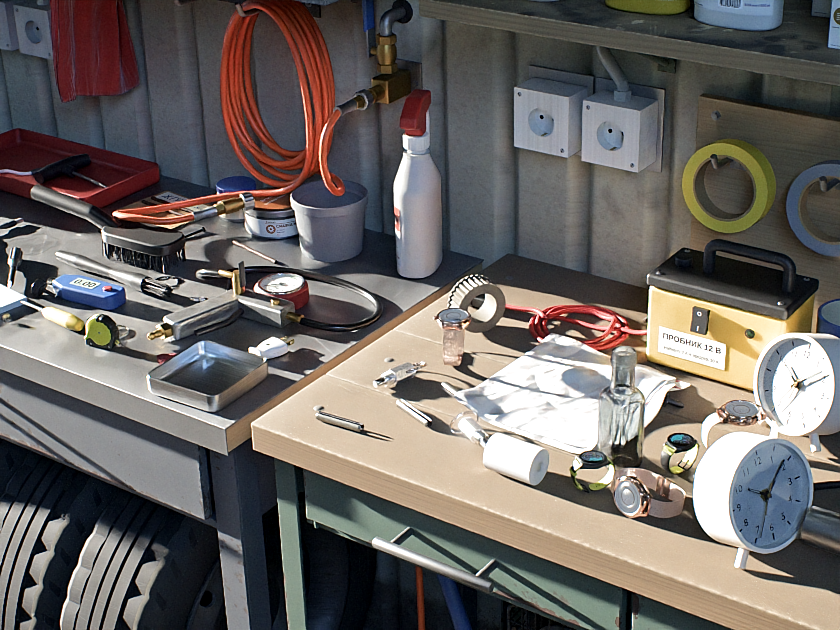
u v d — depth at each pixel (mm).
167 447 1877
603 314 1935
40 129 2628
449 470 1632
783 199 1830
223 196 2273
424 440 1688
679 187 1930
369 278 2112
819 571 1455
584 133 1920
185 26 2341
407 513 1669
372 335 1974
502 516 1556
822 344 1615
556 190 2043
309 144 2139
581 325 1919
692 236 1924
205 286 2104
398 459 1655
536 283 2036
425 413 1741
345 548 2413
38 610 2157
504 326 1928
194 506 1891
